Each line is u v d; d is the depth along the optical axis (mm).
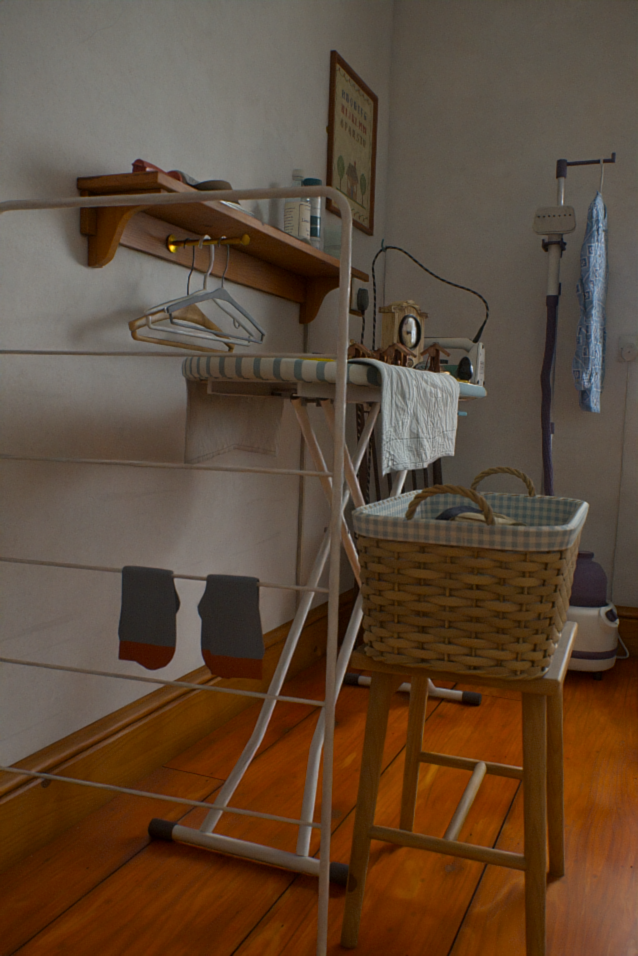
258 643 1125
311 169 2449
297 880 1418
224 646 1140
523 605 1084
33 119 1400
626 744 2065
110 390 1636
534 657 1100
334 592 1088
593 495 2866
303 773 1837
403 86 3025
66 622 1556
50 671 1523
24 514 1437
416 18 2993
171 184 1484
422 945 1256
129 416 1699
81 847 1501
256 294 2177
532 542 1062
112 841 1525
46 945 1226
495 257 2941
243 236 1694
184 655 1954
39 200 1177
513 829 1618
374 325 2472
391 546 1124
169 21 1744
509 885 1424
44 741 1520
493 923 1315
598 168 2797
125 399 1683
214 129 1935
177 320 1840
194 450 1603
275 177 2237
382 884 1415
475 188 2952
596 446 2853
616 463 2832
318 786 1776
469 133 2948
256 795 1725
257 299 2184
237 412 1785
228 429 1733
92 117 1538
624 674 2637
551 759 1428
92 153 1544
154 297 1754
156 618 1163
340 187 2645
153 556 1810
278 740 2016
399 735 2073
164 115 1748
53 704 1537
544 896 1154
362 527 1149
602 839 1591
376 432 3135
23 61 1371
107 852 1487
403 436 1516
